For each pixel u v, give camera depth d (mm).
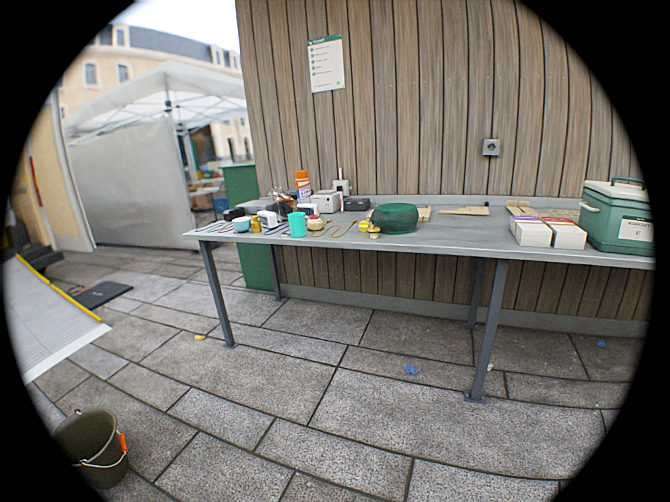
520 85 1255
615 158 1189
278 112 1779
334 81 1578
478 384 1223
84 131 4406
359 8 1375
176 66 3564
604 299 1457
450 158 1519
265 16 1559
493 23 1185
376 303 2061
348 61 1510
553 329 1646
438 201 1617
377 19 1369
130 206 3750
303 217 1222
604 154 1209
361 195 1784
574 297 1527
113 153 3492
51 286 2297
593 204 887
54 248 2951
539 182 1391
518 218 1053
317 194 1663
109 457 921
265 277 2444
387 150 1628
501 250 924
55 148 2198
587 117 1181
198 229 1538
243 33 1648
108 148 3496
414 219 1162
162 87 2827
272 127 1834
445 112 1438
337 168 1786
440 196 1602
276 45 1611
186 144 6640
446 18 1253
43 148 2292
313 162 1824
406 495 919
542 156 1340
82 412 1036
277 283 2249
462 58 1305
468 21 1223
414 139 1551
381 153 1647
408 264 1851
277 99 1751
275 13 1533
